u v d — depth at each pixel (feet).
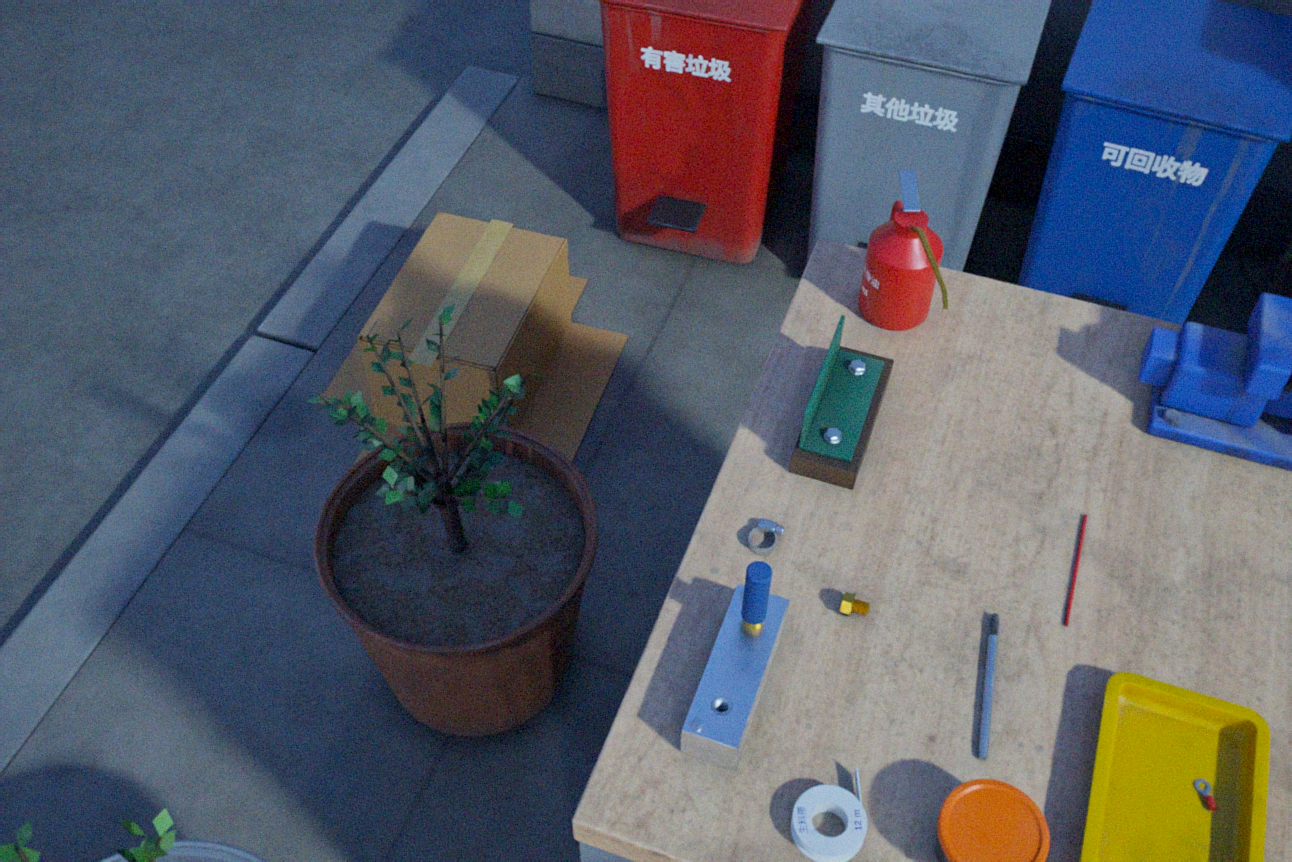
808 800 3.085
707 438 7.685
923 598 3.526
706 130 7.898
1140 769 3.184
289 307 8.402
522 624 5.678
